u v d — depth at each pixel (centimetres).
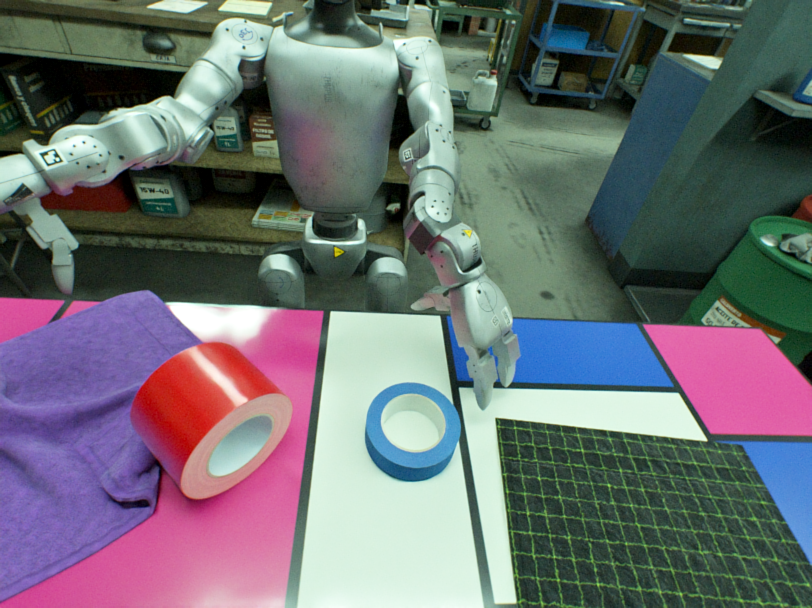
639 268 203.5
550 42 375.6
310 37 64.3
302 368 63.0
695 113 169.0
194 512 47.5
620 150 224.8
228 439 50.9
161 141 46.0
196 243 196.3
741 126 159.1
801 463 60.2
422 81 65.1
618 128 382.3
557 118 385.4
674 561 48.6
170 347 62.9
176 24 134.6
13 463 48.5
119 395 54.3
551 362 69.0
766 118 156.9
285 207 205.8
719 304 157.9
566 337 73.5
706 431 62.4
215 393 43.4
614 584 46.2
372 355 66.2
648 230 192.6
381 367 64.7
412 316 73.3
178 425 41.9
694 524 51.9
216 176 210.6
